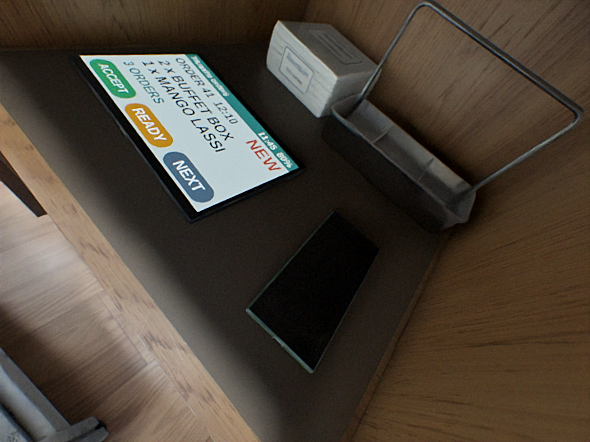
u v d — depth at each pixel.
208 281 0.200
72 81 0.256
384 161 0.320
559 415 0.102
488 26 0.340
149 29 0.324
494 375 0.137
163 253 0.199
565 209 0.206
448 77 0.395
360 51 0.430
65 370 0.420
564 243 0.176
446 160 0.455
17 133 0.207
